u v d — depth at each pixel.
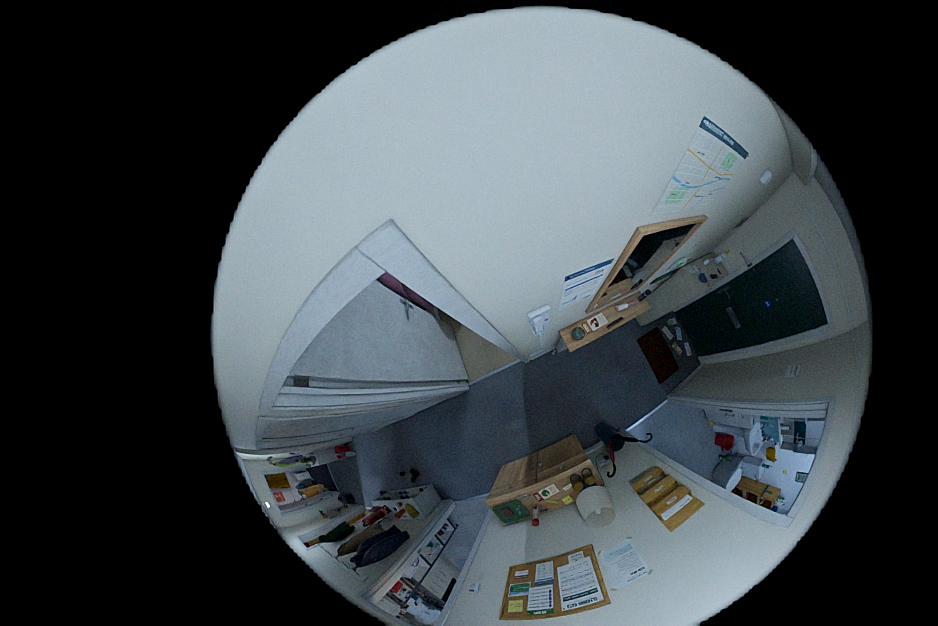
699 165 0.194
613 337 2.192
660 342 2.161
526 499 1.034
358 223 0.109
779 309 0.732
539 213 0.245
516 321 0.667
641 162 0.189
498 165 0.144
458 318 0.404
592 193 0.240
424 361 1.298
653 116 0.099
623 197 0.269
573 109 0.095
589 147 0.152
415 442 1.817
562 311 0.839
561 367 2.100
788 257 0.476
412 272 0.210
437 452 1.797
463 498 1.624
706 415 1.839
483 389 2.032
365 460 1.648
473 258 0.273
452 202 0.163
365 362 0.682
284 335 0.097
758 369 0.953
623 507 0.765
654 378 2.040
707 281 1.154
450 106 0.059
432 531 0.966
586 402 1.985
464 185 0.150
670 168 0.207
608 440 1.454
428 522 1.064
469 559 0.565
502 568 0.490
